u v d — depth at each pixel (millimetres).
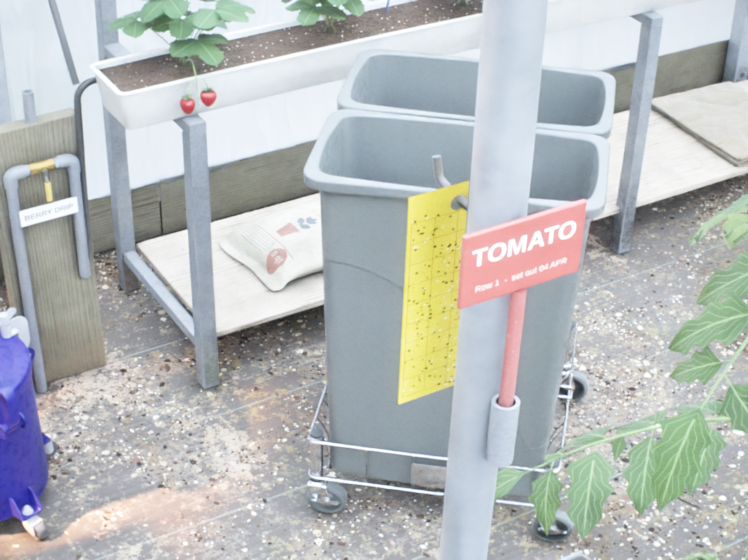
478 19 3106
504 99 1072
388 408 2732
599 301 3602
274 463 3063
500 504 2968
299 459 3076
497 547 2860
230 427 3159
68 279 3137
